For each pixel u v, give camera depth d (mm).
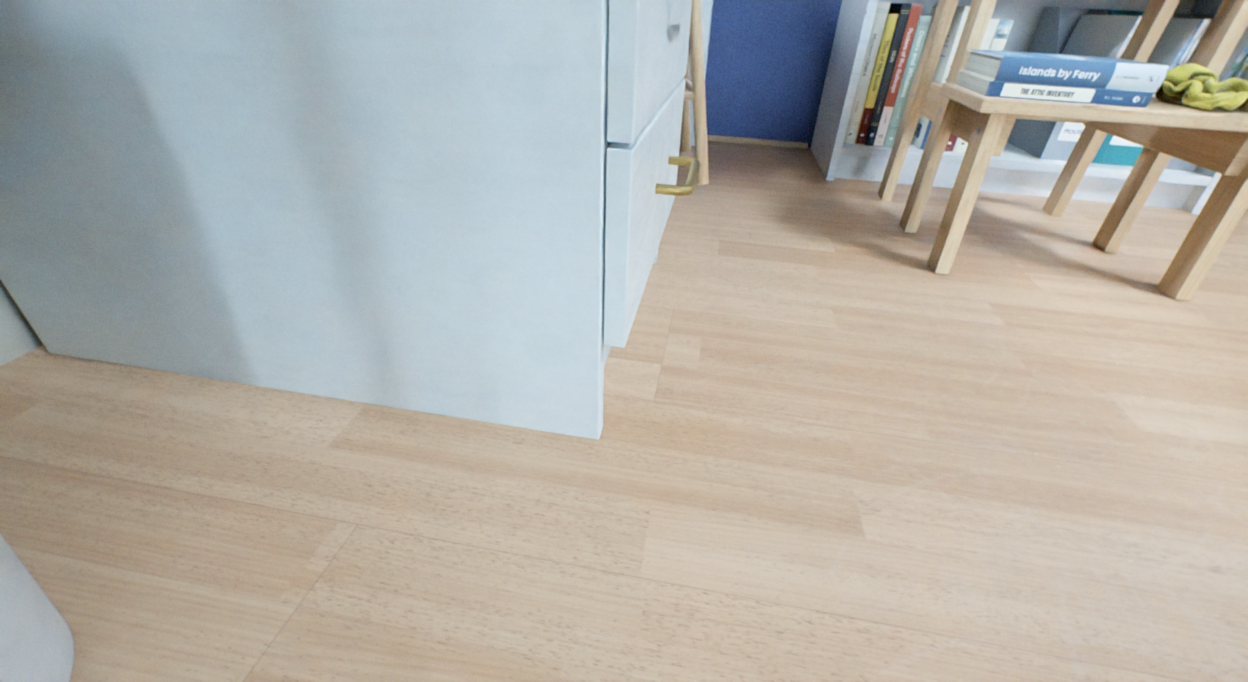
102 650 315
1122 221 902
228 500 410
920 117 1234
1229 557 406
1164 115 672
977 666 330
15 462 432
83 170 425
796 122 1497
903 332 670
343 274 435
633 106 332
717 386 559
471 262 407
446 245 403
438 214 391
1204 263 752
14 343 544
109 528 385
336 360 488
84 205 444
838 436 501
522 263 400
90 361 548
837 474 460
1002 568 389
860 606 359
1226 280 853
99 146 411
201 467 436
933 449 492
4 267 500
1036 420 534
